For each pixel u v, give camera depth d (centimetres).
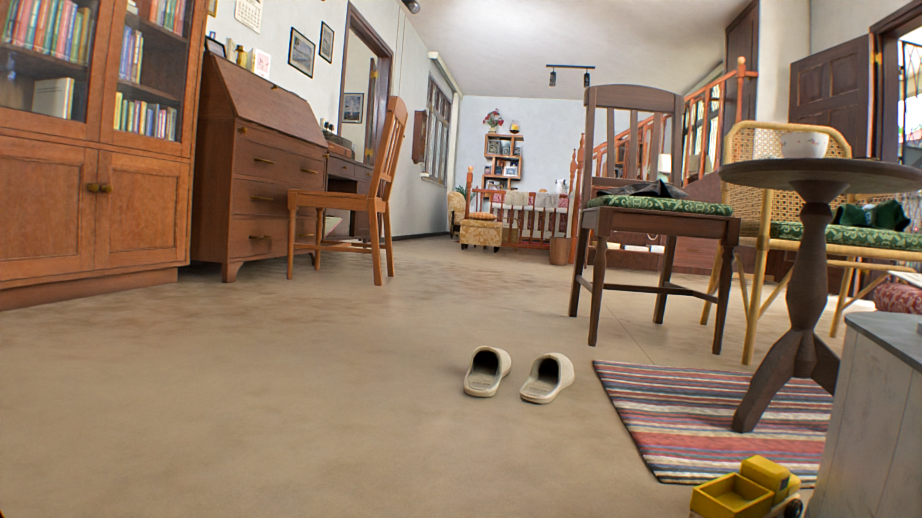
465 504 58.6
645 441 78.8
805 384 113.8
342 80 401.6
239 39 259.9
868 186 82.4
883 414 33.2
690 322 194.0
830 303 286.8
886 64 307.4
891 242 121.9
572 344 144.3
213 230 201.2
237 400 83.4
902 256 119.2
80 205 139.1
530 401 94.3
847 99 332.0
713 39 541.8
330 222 332.2
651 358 134.4
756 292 130.1
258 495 55.8
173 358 101.1
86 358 93.5
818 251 85.5
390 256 262.8
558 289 264.9
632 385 108.1
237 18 253.7
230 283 202.1
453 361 118.2
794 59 410.8
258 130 215.0
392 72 529.4
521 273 332.5
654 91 182.9
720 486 56.9
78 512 45.7
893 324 43.3
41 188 124.8
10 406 65.6
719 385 111.1
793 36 409.6
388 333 140.6
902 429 29.1
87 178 140.5
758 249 129.5
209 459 62.4
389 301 190.9
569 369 106.4
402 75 571.2
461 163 926.0
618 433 82.8
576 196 448.2
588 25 546.2
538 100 897.2
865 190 88.5
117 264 156.1
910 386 29.2
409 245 534.1
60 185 131.4
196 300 162.2
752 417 83.5
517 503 59.5
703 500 53.3
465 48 659.8
